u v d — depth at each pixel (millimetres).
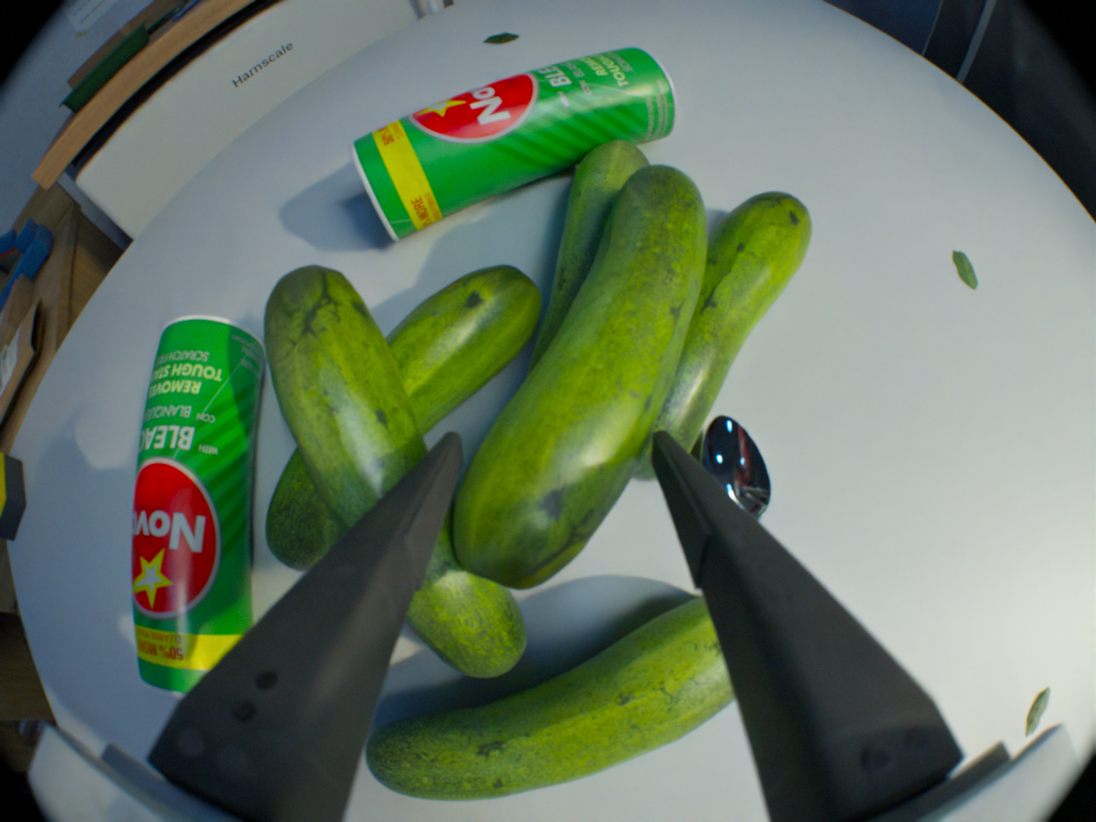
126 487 226
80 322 300
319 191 282
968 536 164
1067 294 195
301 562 173
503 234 246
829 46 312
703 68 292
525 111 200
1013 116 336
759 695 56
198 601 144
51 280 413
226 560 164
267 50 353
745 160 251
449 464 128
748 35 316
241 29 303
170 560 142
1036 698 116
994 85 327
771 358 207
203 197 315
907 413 189
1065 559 141
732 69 291
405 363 176
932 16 524
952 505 171
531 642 179
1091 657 105
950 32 323
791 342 208
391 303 239
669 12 339
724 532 87
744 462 185
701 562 91
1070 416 167
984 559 158
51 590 207
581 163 220
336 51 423
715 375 170
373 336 147
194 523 154
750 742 56
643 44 312
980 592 153
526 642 164
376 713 173
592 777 156
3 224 363
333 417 131
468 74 314
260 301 255
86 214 582
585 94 202
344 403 133
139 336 268
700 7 344
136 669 184
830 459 188
